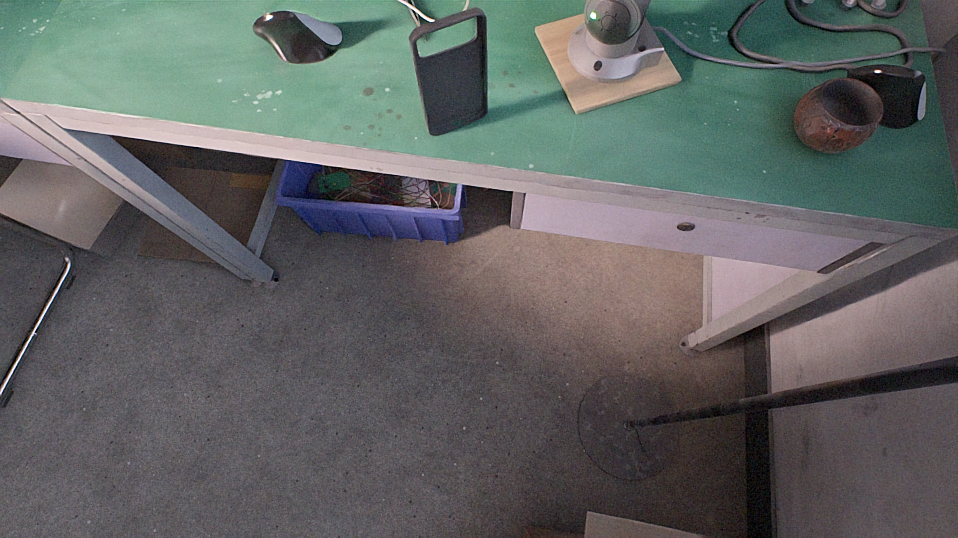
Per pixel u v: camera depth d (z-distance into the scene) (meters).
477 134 0.636
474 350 1.349
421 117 0.646
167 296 1.413
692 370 1.324
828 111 0.630
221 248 1.147
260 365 1.341
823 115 0.573
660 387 1.309
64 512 1.218
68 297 1.415
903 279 0.839
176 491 1.232
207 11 0.715
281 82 0.669
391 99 0.657
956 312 0.729
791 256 0.728
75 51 0.691
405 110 0.650
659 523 1.196
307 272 1.434
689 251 0.769
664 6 0.710
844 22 0.696
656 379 1.316
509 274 1.426
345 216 1.346
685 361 1.332
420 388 1.315
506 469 1.242
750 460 1.220
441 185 1.434
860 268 0.713
